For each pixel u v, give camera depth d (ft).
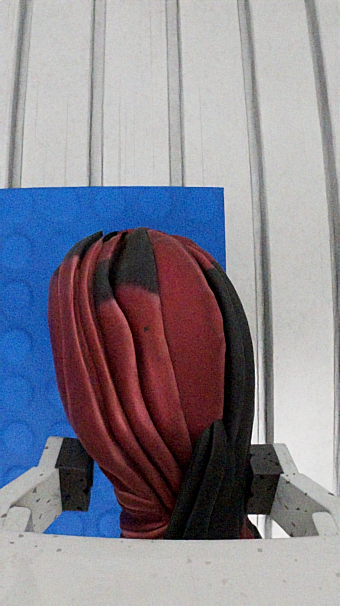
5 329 0.793
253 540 0.276
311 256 0.854
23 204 0.808
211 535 0.360
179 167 0.886
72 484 0.380
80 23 0.849
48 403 0.791
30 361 0.793
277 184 0.858
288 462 0.399
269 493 0.391
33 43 0.840
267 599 0.227
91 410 0.354
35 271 0.803
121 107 0.845
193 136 0.851
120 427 0.346
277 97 0.869
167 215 0.825
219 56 0.865
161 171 0.843
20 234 0.804
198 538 0.354
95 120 0.880
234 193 0.850
